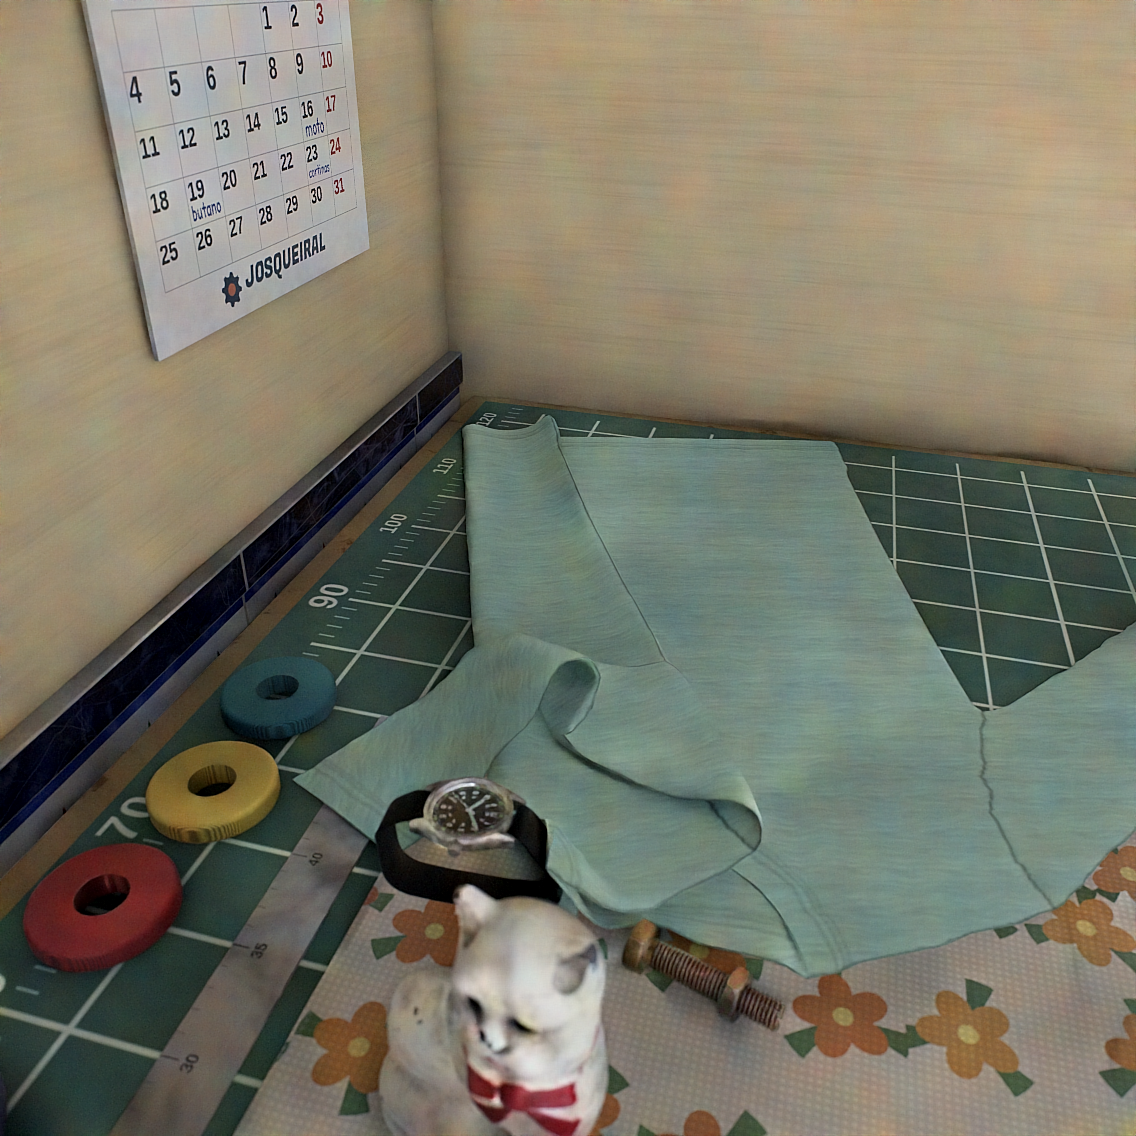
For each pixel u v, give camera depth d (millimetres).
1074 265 776
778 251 828
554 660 508
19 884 438
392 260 803
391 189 783
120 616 541
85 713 504
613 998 389
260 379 641
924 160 767
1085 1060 371
